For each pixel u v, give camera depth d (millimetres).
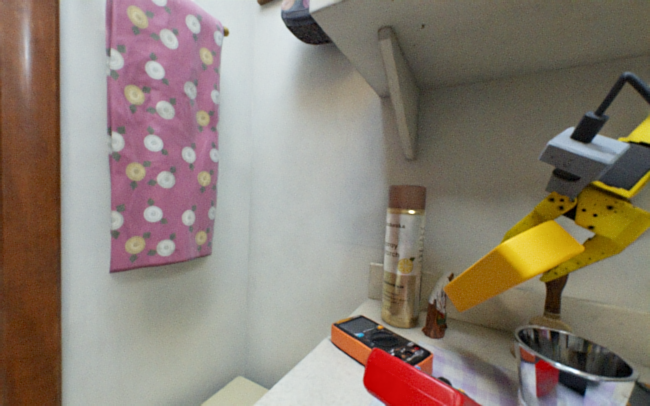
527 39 319
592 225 218
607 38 311
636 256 351
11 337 346
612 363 220
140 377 500
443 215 471
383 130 525
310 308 624
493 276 231
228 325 681
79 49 395
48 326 372
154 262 434
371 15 290
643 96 144
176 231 457
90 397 433
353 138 558
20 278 348
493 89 429
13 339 347
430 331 390
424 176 487
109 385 456
